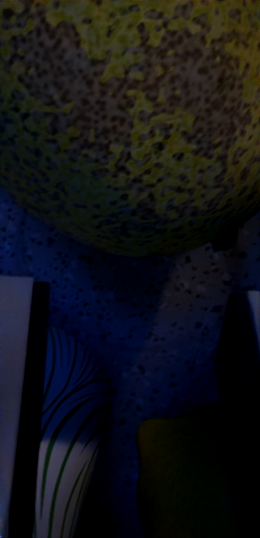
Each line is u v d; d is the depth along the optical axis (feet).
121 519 1.020
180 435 0.789
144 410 0.915
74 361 0.862
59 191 0.505
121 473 0.978
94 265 0.830
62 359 0.853
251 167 0.507
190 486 0.754
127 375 0.895
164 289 0.821
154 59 0.450
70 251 0.830
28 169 0.503
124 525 1.024
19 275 0.865
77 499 0.788
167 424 0.818
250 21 0.469
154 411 0.912
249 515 0.286
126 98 0.458
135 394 0.906
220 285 0.800
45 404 0.796
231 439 0.320
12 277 0.332
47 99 0.461
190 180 0.493
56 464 0.765
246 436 0.296
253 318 0.324
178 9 0.444
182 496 0.755
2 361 0.293
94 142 0.471
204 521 0.743
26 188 0.521
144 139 0.470
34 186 0.514
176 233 0.527
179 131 0.470
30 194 0.525
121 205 0.501
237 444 0.309
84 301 0.858
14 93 0.467
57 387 0.821
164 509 0.766
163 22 0.444
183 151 0.478
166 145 0.474
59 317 0.879
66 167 0.487
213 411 0.806
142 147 0.473
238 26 0.463
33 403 0.286
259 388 0.300
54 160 0.486
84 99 0.458
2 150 0.506
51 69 0.453
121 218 0.511
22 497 0.259
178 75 0.455
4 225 0.836
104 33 0.444
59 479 0.760
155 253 0.564
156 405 0.906
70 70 0.451
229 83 0.468
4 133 0.492
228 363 0.333
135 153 0.475
